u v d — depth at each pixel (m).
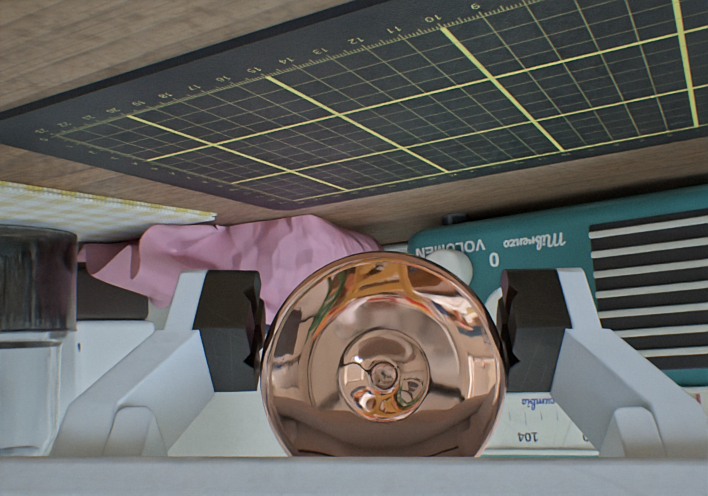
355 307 0.129
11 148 0.247
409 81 0.204
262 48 0.175
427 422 0.127
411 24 0.168
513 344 0.128
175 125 0.227
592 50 0.191
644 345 0.367
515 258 0.405
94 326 0.511
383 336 0.129
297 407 0.128
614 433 0.109
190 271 0.137
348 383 0.128
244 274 0.136
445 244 0.427
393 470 0.095
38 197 0.304
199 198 0.345
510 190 0.380
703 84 0.225
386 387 0.129
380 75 0.198
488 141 0.272
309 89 0.204
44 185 0.299
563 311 0.127
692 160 0.342
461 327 0.129
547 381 0.134
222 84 0.196
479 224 0.420
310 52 0.179
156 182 0.308
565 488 0.092
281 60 0.183
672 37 0.187
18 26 0.160
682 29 0.182
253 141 0.250
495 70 0.201
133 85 0.192
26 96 0.201
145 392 0.118
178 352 0.122
